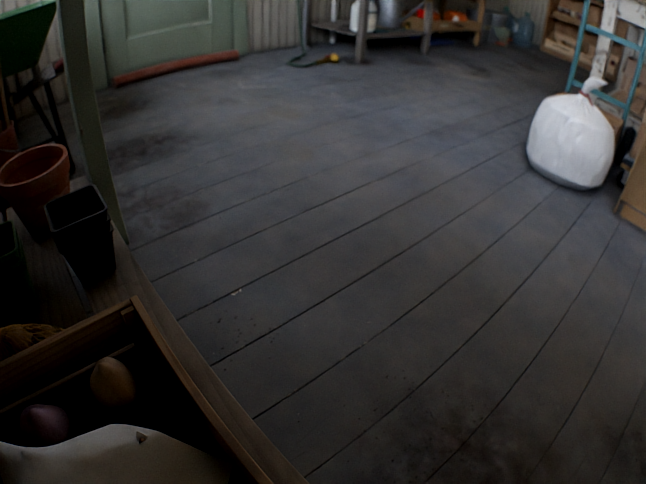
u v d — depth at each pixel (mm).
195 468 307
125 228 1010
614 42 3293
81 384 378
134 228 1013
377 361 743
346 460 586
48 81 973
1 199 799
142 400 375
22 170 657
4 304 476
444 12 3376
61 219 565
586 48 3513
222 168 1265
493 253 1002
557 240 1061
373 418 648
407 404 671
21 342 394
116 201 879
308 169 1279
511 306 859
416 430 630
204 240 990
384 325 812
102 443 267
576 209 1203
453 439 614
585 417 624
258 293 864
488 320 833
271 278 901
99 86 1913
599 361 733
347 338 783
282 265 935
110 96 1841
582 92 1170
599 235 1095
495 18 3450
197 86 1913
